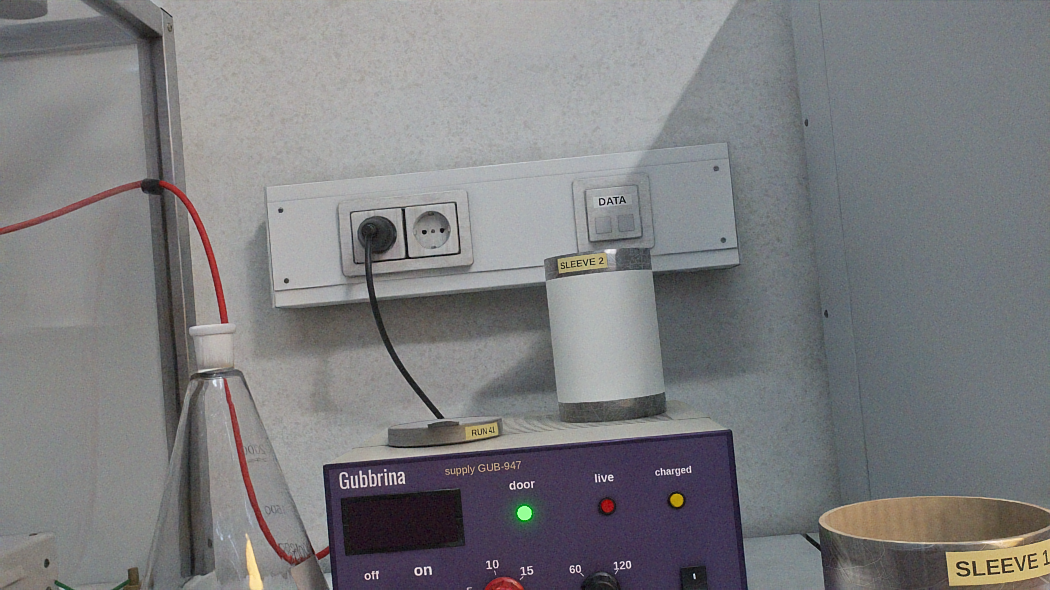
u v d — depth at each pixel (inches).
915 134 27.17
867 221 31.95
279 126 42.78
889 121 29.10
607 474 26.82
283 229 39.61
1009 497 23.39
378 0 42.82
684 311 41.81
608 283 32.58
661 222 39.04
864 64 30.84
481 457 26.97
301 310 42.43
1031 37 20.38
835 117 34.37
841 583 15.93
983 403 24.36
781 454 41.43
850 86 32.42
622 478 26.80
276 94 42.84
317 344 42.35
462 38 42.62
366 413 42.16
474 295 42.17
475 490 26.94
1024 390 22.12
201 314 42.59
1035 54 20.28
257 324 42.48
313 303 39.57
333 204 39.57
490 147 42.39
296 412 42.28
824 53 35.17
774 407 41.51
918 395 28.79
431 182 39.53
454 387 42.06
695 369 41.70
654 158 39.22
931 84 25.76
